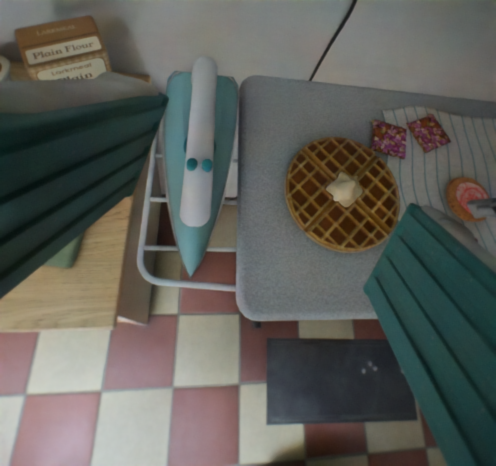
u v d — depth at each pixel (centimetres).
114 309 54.5
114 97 5.6
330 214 52.0
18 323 51.3
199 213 41.8
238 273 47.7
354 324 132.2
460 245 6.3
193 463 105.8
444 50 70.4
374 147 59.3
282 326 126.9
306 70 74.8
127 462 103.0
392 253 8.2
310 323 129.2
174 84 51.7
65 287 54.4
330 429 116.5
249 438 111.1
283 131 57.9
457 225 7.3
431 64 74.0
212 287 47.4
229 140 51.0
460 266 6.0
